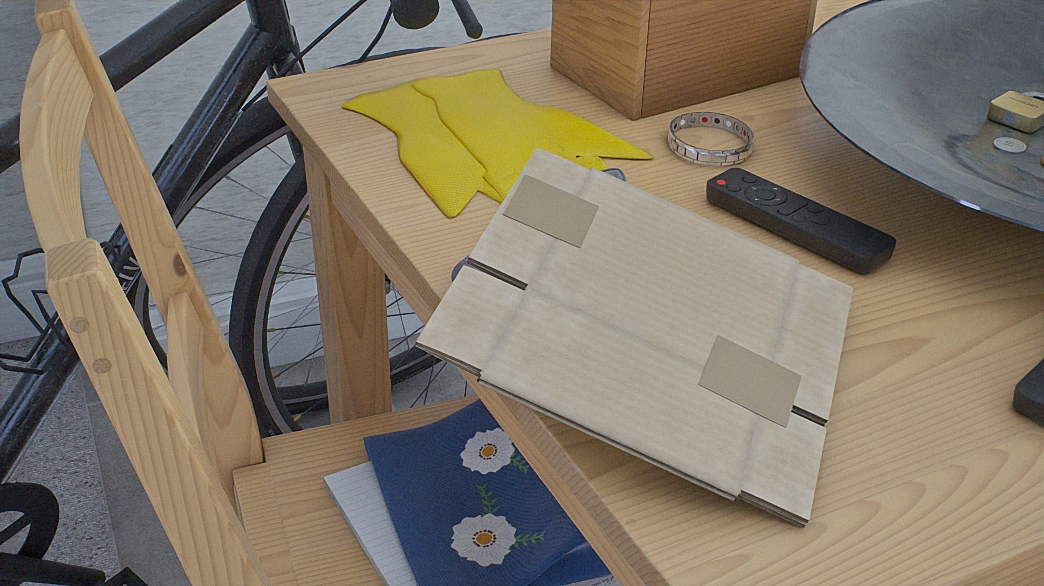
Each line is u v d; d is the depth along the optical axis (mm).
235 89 1217
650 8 984
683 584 605
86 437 1795
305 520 1039
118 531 1638
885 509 652
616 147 986
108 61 1074
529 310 688
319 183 1102
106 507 1676
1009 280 840
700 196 932
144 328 1497
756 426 673
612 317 704
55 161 697
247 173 1760
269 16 1194
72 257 566
